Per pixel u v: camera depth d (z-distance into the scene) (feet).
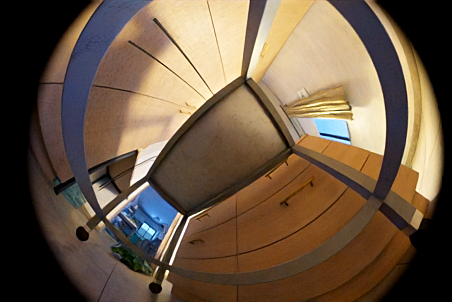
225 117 1.425
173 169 1.712
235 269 0.641
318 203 0.716
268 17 0.167
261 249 0.743
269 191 1.475
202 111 1.281
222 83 2.753
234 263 0.729
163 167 1.705
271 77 4.754
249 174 1.724
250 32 0.330
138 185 1.369
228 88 1.179
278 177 1.572
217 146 1.568
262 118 1.423
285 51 2.303
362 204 0.287
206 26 0.546
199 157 1.628
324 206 0.634
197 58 1.115
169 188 1.873
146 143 2.003
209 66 1.544
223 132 1.498
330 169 0.656
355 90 1.066
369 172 0.347
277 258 0.546
